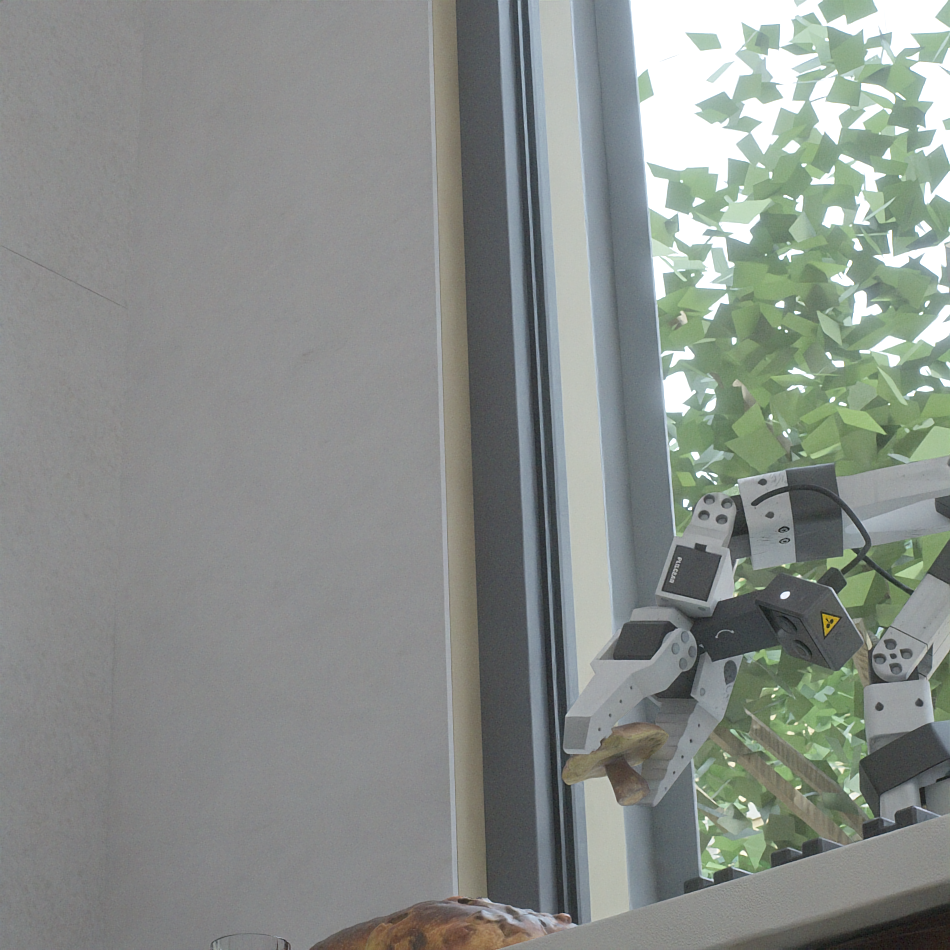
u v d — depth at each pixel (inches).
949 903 38.65
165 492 83.44
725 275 453.35
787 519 50.33
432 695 70.97
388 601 73.72
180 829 76.55
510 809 69.21
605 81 94.04
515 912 51.64
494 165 79.96
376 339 78.59
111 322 88.06
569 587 73.78
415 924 51.43
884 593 444.64
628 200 90.74
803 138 542.49
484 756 70.66
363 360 78.66
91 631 81.77
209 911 74.23
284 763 74.31
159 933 75.46
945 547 49.47
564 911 67.53
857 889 38.79
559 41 89.38
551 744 70.15
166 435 84.59
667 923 41.17
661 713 50.36
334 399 78.96
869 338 402.02
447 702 70.46
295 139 85.70
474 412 76.29
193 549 81.22
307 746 73.87
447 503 73.89
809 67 448.80
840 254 449.93
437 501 73.83
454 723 70.35
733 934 40.14
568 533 74.77
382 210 80.81
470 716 71.04
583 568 78.27
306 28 87.77
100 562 83.28
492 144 80.42
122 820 78.70
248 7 90.93
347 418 78.16
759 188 464.61
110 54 93.40
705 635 49.64
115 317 88.33
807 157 469.44
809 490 50.51
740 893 40.35
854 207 448.17
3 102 87.68
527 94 82.30
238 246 85.71
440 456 74.48
